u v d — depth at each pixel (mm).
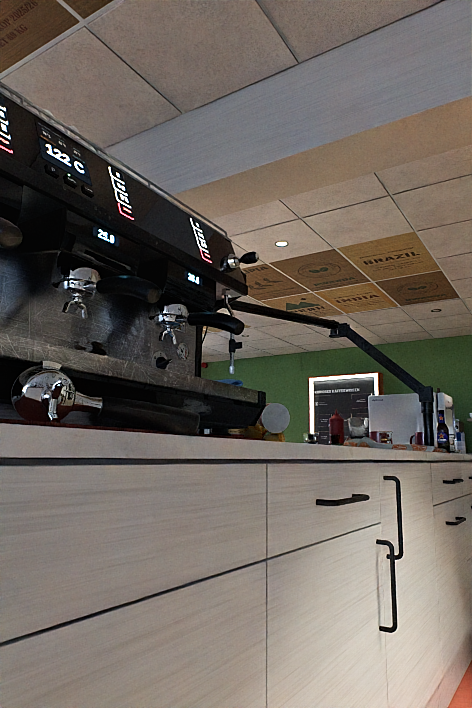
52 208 857
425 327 6478
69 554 511
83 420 1026
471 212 3446
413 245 4018
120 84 2301
